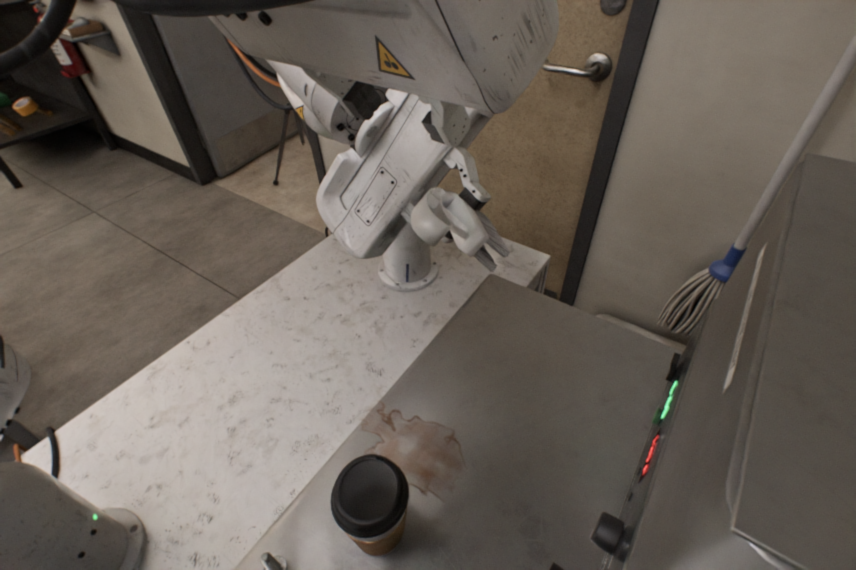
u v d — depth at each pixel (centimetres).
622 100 106.5
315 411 69.4
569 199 137.3
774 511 16.3
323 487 48.2
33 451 66.1
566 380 57.1
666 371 57.8
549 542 43.8
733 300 34.3
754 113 94.4
